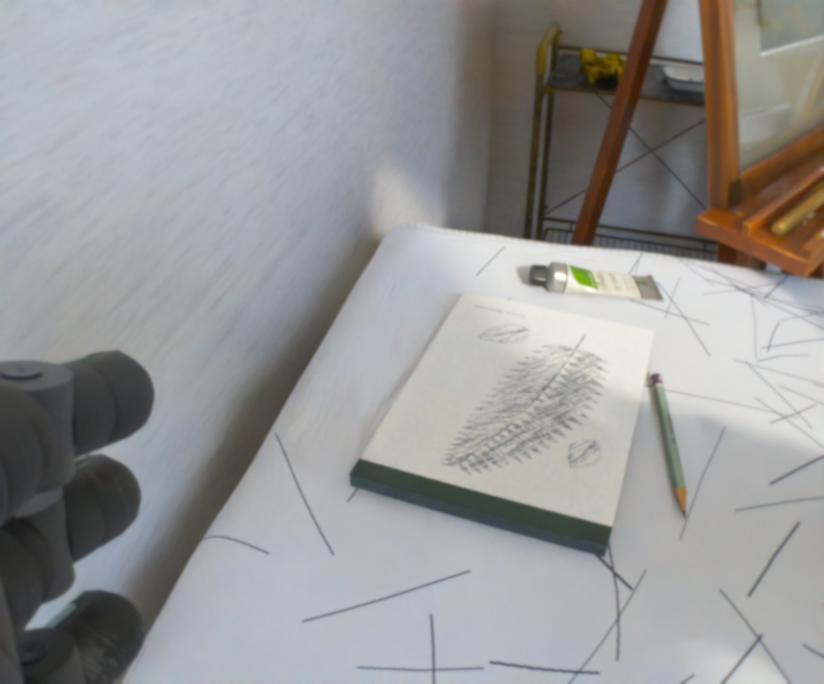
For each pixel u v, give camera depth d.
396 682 0.326
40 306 0.329
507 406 0.467
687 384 0.498
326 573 0.377
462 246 0.659
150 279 0.422
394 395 0.493
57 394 0.088
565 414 0.460
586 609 0.356
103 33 0.337
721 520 0.398
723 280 0.610
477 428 0.451
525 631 0.347
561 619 0.352
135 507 0.116
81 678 0.100
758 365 0.514
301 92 0.598
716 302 0.582
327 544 0.393
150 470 0.451
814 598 0.350
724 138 0.603
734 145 0.611
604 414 0.459
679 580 0.367
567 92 1.653
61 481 0.091
